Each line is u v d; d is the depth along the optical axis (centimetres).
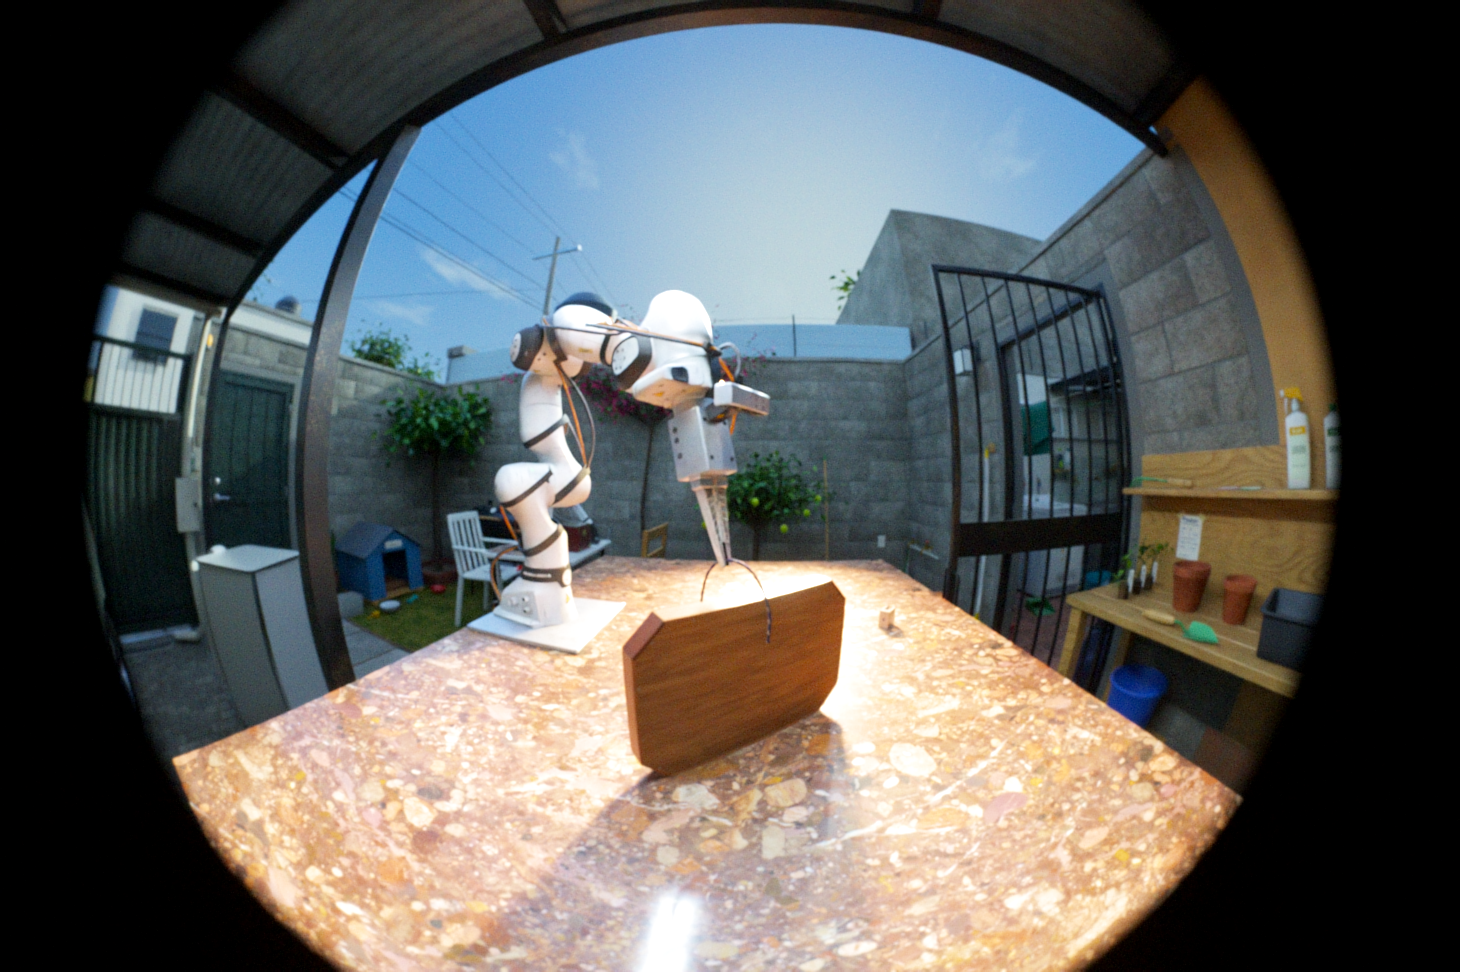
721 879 19.2
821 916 13.7
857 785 30.7
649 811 28.3
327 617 49.3
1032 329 144.2
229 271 66.1
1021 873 10.2
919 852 18.4
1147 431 74.0
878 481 337.9
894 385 338.7
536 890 15.0
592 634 74.5
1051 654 91.9
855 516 339.2
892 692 50.1
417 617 233.9
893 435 337.3
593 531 274.6
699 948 11.2
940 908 10.7
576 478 86.3
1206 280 31.6
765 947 11.1
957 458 105.6
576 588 110.4
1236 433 30.2
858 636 74.4
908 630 74.0
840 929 11.8
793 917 14.1
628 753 38.4
